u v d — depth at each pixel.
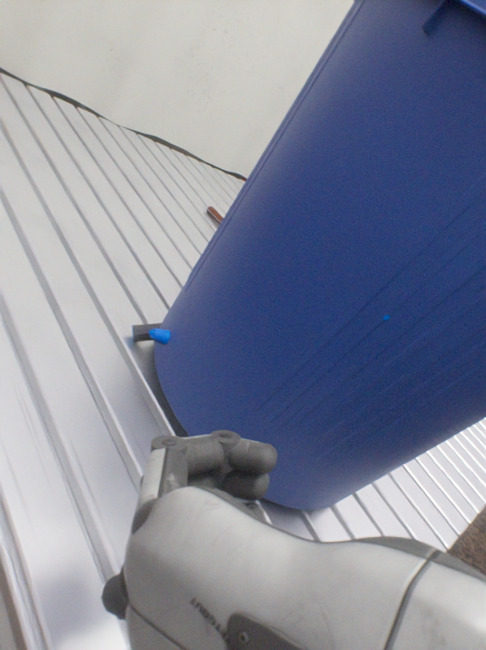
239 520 0.125
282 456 0.315
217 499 0.131
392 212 0.231
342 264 0.250
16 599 0.227
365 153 0.236
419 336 0.247
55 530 0.251
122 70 0.822
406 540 0.112
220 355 0.313
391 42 0.228
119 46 0.799
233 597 0.111
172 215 0.707
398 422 0.284
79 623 0.225
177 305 0.374
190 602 0.118
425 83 0.214
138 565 0.130
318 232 0.257
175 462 0.168
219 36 0.895
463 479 0.622
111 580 0.193
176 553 0.122
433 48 0.212
